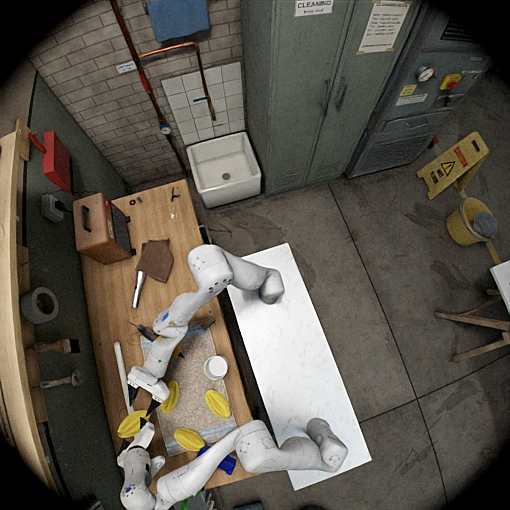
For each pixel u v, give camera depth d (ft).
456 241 7.318
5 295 1.608
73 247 4.051
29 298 2.566
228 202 7.363
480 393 6.189
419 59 4.095
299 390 3.921
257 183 6.899
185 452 3.388
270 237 7.389
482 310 6.794
